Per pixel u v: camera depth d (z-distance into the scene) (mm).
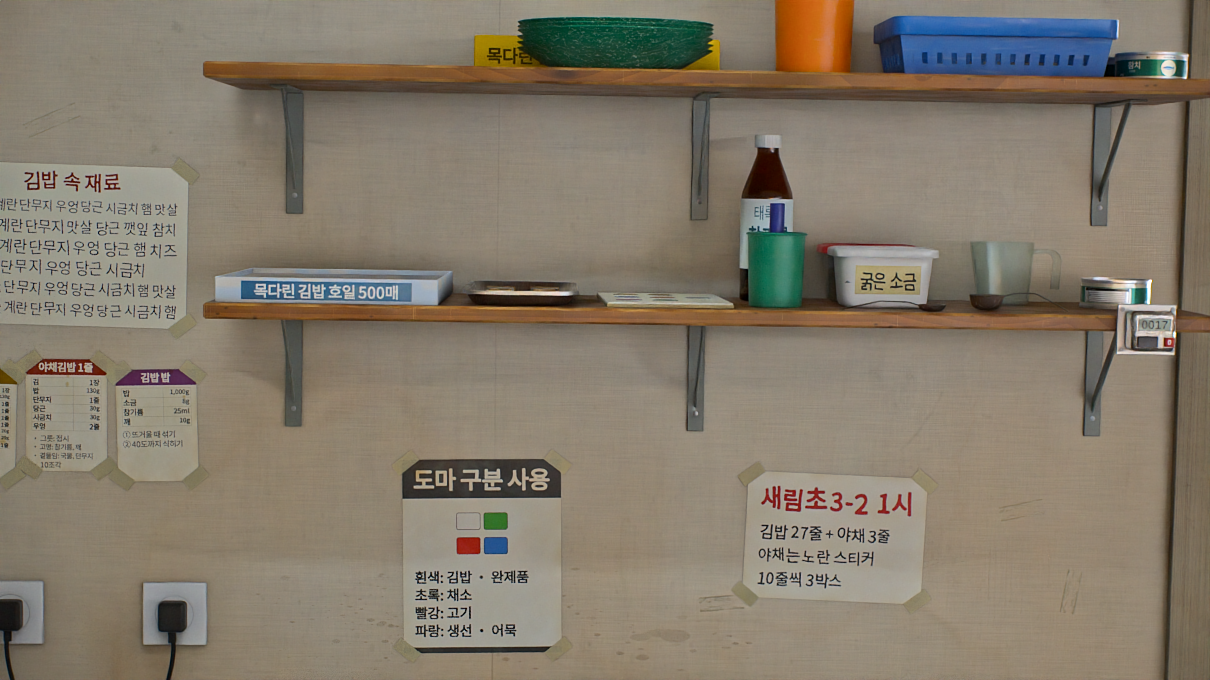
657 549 2607
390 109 2553
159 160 2549
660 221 2574
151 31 2536
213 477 2582
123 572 2588
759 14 2558
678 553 2608
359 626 2603
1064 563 2624
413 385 2581
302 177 2552
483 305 2313
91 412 2570
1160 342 2283
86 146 2545
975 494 2614
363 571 2597
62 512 2580
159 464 2577
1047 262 2594
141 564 2588
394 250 2567
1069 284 2597
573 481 2597
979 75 2290
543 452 2593
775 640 2621
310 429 2581
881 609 2622
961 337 2598
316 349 2573
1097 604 2630
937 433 2606
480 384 2583
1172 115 2584
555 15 2550
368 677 2608
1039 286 2596
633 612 2612
